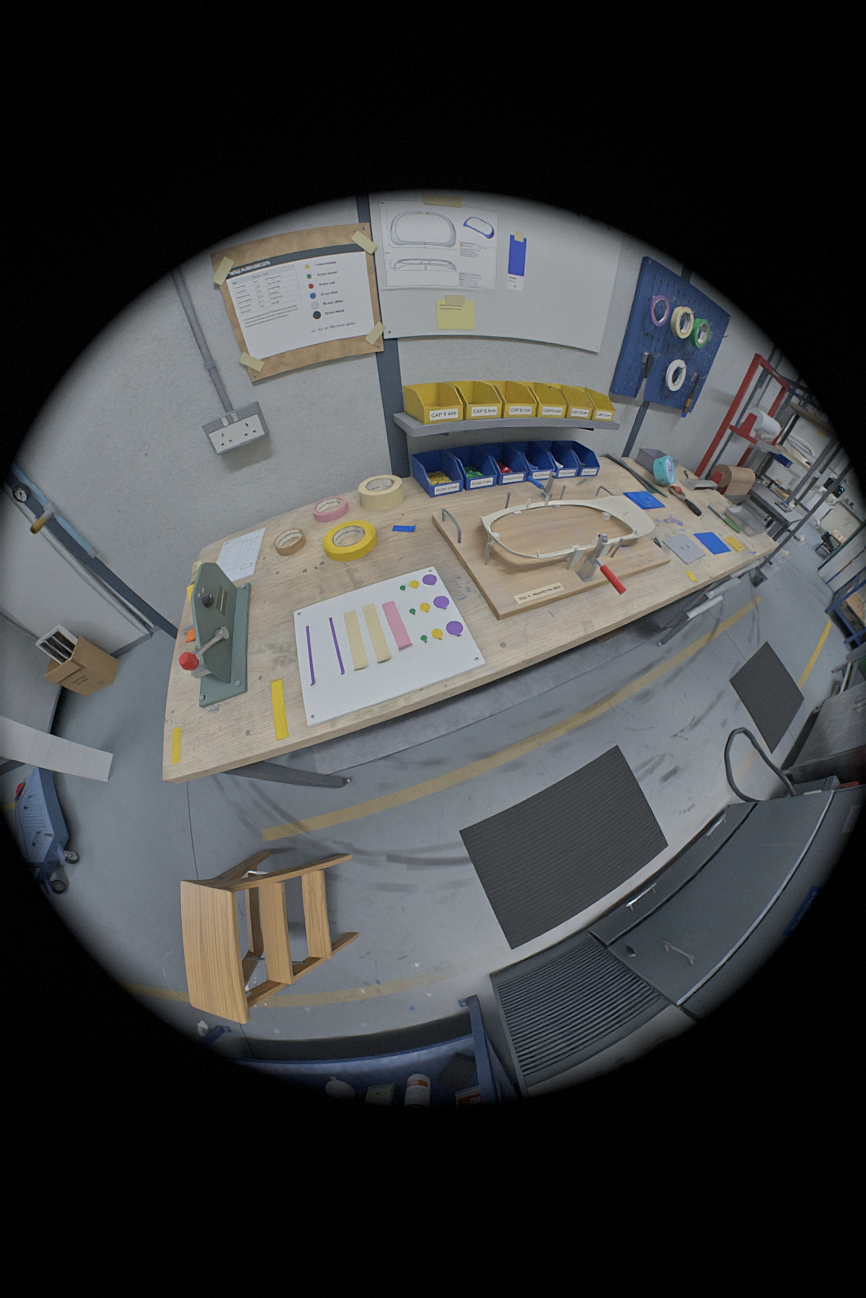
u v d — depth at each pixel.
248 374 0.392
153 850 0.900
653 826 0.940
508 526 0.589
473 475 0.742
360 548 0.558
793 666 1.262
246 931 0.763
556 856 0.936
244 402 0.440
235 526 0.693
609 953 0.540
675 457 0.999
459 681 0.422
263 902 0.569
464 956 0.748
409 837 1.025
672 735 1.155
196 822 1.012
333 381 0.485
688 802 0.969
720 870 0.558
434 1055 0.410
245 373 0.387
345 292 0.313
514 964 0.712
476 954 0.750
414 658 0.436
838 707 0.768
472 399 0.616
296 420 0.532
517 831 1.008
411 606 0.490
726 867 0.548
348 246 0.229
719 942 0.313
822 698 1.083
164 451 0.427
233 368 0.366
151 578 0.667
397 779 1.155
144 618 1.561
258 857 0.833
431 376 0.545
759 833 0.556
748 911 0.329
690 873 0.663
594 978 0.469
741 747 1.053
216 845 0.965
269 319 0.308
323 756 1.025
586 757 1.153
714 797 0.952
